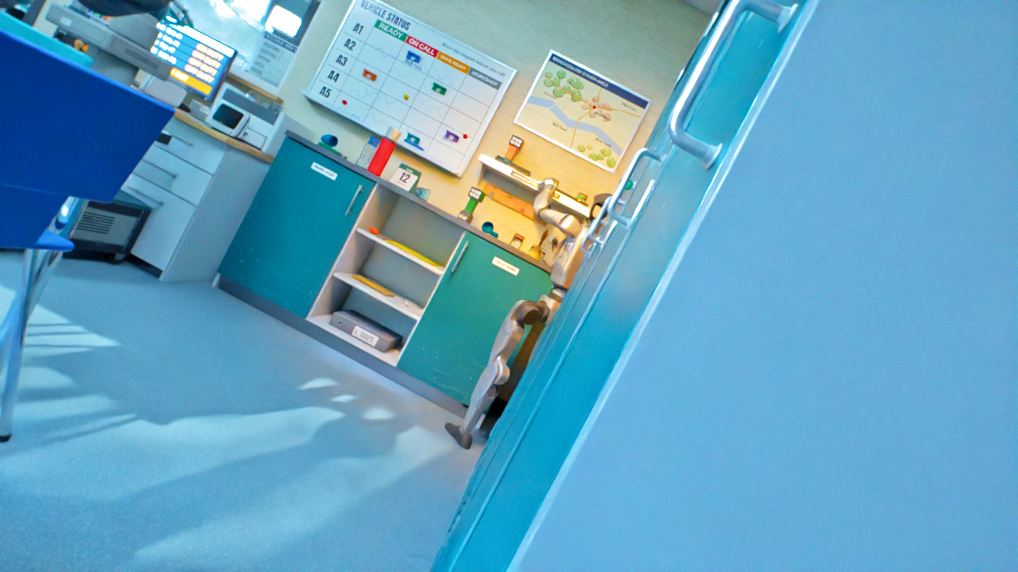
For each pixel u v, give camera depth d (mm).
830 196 285
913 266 284
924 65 283
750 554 287
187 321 2144
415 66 3026
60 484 1076
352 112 3039
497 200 3014
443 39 3020
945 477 284
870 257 285
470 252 2633
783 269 286
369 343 2727
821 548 286
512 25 3022
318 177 2658
